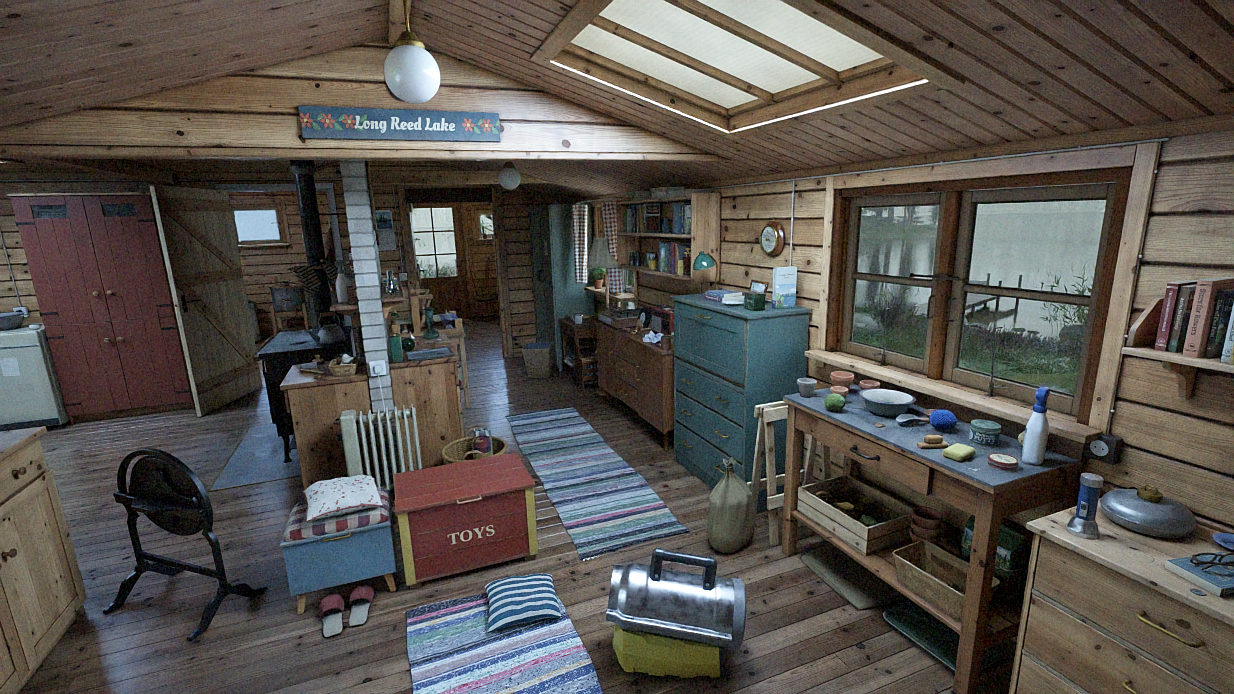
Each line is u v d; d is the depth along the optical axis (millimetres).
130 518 2508
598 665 2088
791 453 2598
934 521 2200
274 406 3863
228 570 2737
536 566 2693
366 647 2211
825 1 1384
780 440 3077
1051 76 1477
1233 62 1239
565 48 2189
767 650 2134
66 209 4981
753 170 3175
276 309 7953
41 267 4587
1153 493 1587
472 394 5395
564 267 5884
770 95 2205
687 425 3576
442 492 2584
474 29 2106
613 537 2908
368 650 2195
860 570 2561
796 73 1984
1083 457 1834
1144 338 1588
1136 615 1399
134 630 2345
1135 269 1663
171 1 1504
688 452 3605
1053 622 1614
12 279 4957
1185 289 1475
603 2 1630
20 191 4867
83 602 2422
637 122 2801
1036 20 1259
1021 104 1661
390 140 2451
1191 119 1510
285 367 3834
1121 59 1326
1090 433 1769
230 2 1616
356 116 2371
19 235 4922
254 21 1793
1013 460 1789
